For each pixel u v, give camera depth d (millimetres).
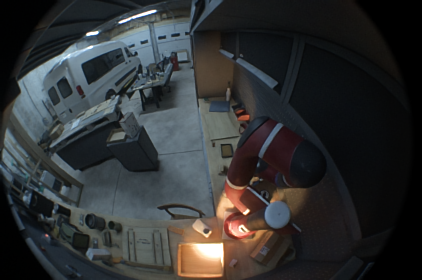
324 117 263
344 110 183
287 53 341
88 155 1854
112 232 653
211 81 1658
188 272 502
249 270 495
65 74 1440
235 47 831
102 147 1927
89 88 2294
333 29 65
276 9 96
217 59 1409
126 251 557
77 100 2084
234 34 763
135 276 432
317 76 247
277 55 404
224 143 1242
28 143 516
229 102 1739
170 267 516
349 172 177
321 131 284
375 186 83
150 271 479
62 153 1437
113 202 1666
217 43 1234
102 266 408
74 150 1591
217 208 834
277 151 237
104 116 1511
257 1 83
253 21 264
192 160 2243
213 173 1031
